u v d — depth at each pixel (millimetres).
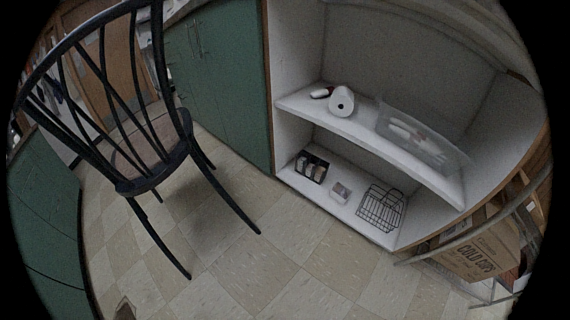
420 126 426
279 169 785
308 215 753
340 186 665
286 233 696
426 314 313
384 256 579
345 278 540
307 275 565
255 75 426
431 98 354
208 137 1170
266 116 535
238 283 542
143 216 408
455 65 220
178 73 838
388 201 650
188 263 580
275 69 415
